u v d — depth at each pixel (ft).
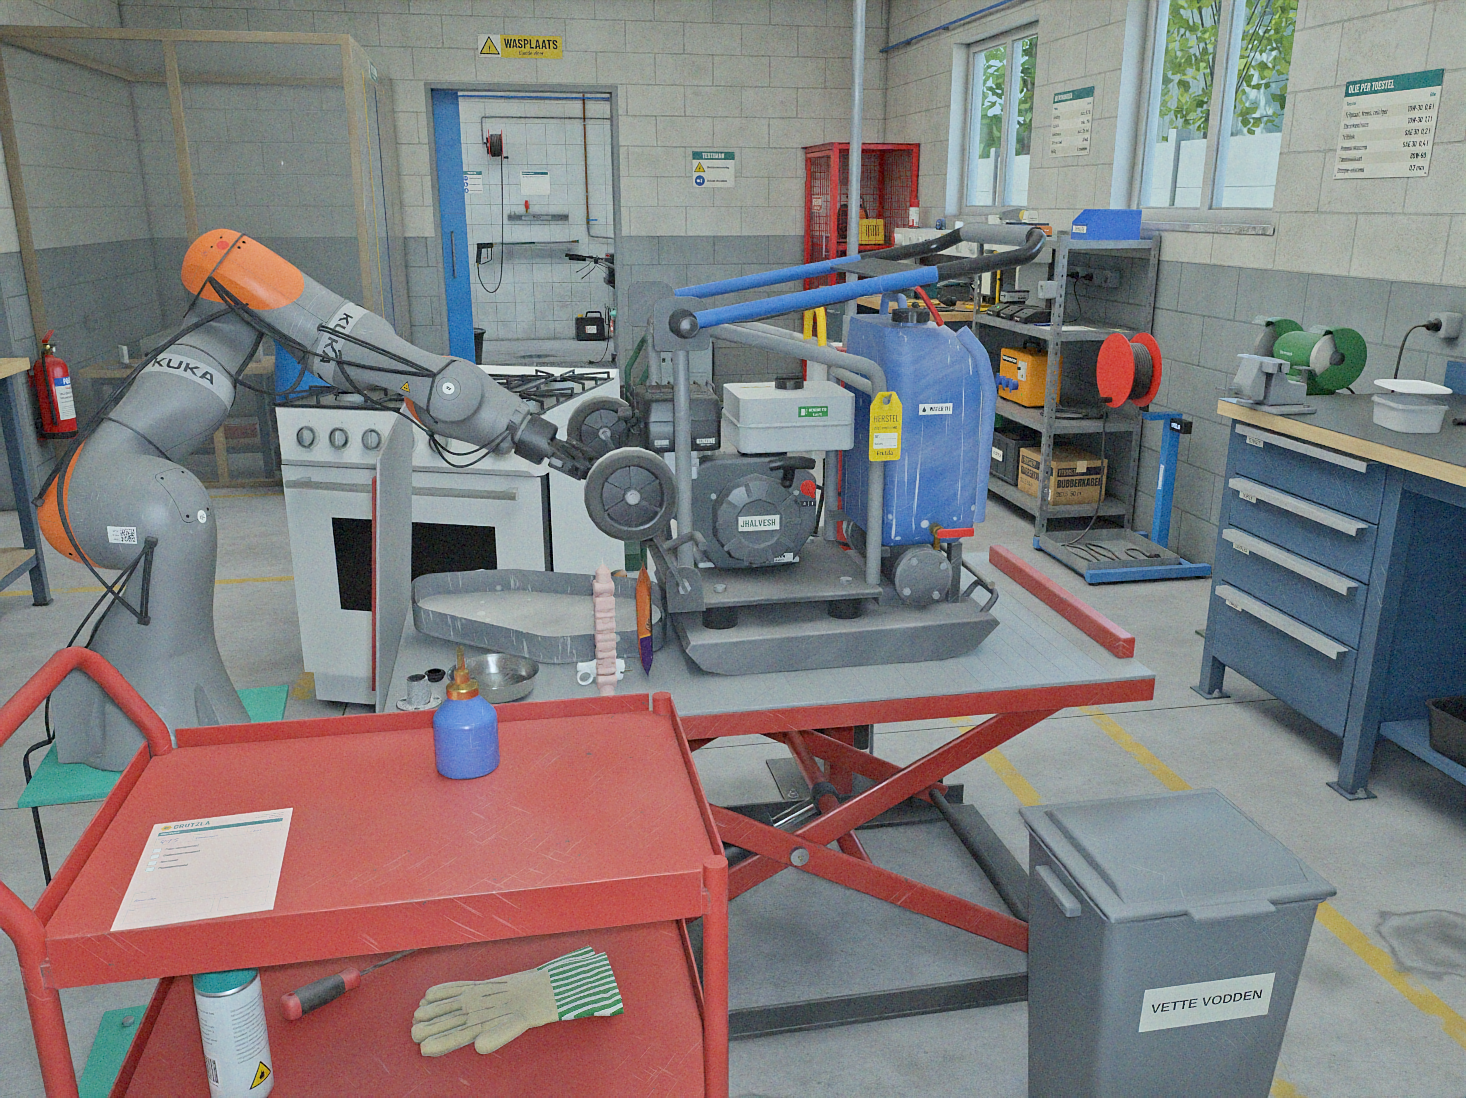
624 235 27.009
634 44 25.896
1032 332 16.879
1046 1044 5.977
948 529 6.694
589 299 41.334
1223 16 15.034
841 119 27.217
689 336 5.823
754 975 7.397
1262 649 10.649
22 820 9.231
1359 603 9.378
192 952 3.638
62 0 20.706
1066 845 5.602
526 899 3.812
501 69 25.518
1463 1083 6.500
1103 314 17.829
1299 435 9.777
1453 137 11.104
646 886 3.885
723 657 6.548
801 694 6.350
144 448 5.690
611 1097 4.339
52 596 14.454
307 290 6.069
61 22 20.600
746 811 9.101
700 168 26.903
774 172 27.262
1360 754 9.534
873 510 6.715
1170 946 5.201
